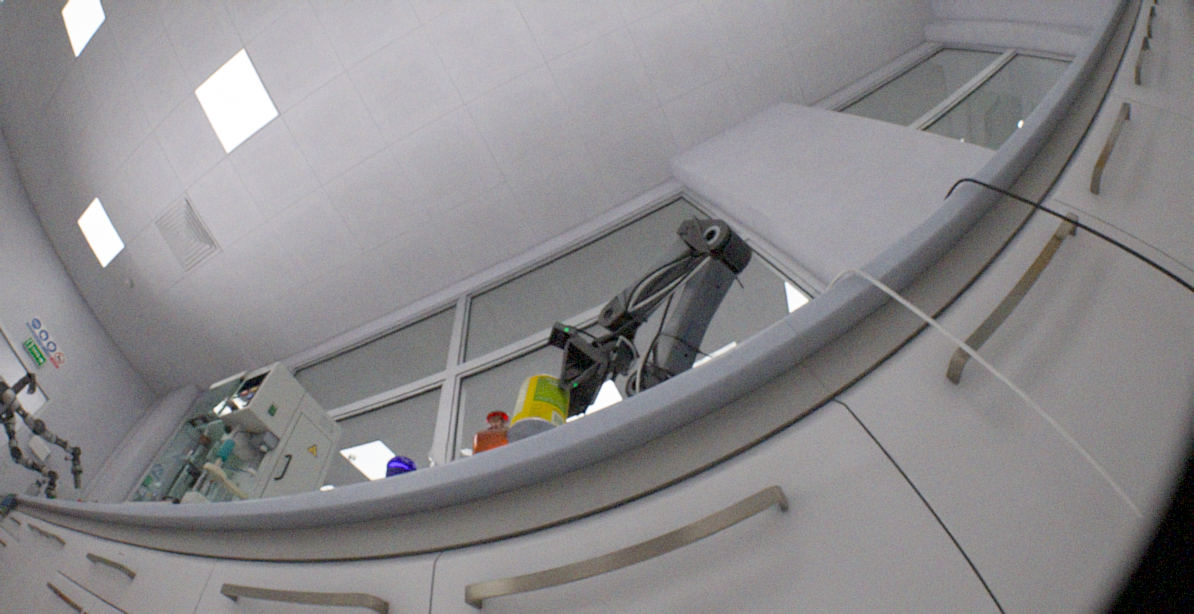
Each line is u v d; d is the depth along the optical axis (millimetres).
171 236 2817
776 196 1706
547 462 382
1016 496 96
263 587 331
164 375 3337
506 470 385
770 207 1662
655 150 2764
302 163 2690
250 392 1030
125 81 2371
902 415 231
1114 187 142
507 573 293
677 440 363
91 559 357
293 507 429
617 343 643
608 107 2659
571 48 2528
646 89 2627
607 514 323
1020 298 190
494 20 2454
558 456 380
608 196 2858
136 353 3244
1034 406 116
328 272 2970
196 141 2585
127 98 2418
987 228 303
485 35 2482
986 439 152
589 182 2820
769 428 316
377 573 331
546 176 2795
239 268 2935
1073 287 154
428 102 2604
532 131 2693
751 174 2000
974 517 115
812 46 2534
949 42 2206
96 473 2167
